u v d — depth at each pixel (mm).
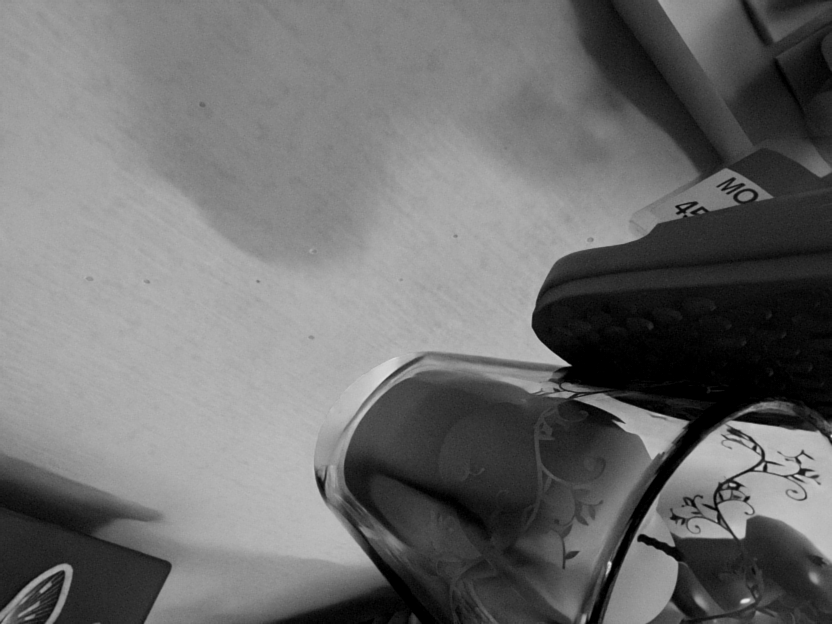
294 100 151
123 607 252
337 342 214
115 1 135
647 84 147
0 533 237
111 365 224
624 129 155
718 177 101
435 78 147
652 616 63
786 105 121
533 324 72
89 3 136
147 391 235
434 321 206
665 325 57
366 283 194
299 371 225
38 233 181
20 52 144
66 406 242
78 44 142
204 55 143
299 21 138
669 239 54
